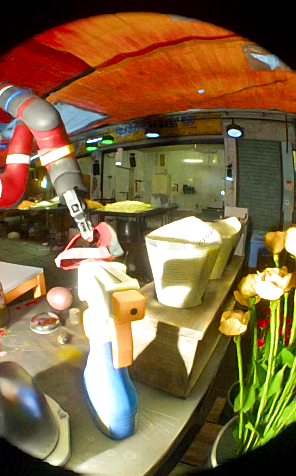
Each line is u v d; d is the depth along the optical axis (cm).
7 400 11.5
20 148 66.2
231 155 364.2
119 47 129.3
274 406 15.6
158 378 26.8
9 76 145.8
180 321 24.7
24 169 70.4
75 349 36.8
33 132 42.7
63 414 19.5
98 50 132.2
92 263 18.1
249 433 20.1
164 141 443.4
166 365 25.6
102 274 14.9
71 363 32.6
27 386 14.8
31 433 11.0
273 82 149.7
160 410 23.1
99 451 15.3
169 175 681.4
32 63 133.2
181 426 19.8
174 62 157.9
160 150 678.8
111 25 93.5
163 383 26.4
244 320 16.8
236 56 121.2
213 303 29.1
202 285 28.6
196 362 32.2
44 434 12.5
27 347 34.8
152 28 98.8
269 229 363.4
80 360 33.7
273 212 353.5
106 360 17.1
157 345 25.8
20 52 108.3
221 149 579.3
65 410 21.7
